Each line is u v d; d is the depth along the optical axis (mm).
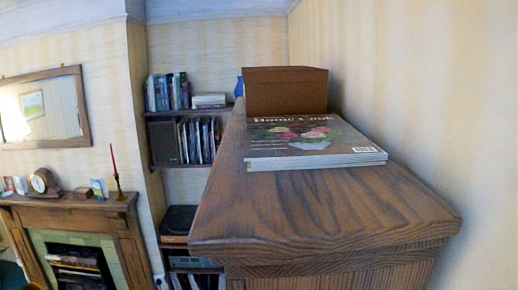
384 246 291
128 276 2115
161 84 1896
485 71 255
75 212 1946
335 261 314
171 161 2037
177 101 1917
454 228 270
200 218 306
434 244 293
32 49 1640
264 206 327
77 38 1634
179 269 2123
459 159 315
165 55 2026
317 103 787
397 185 356
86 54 1668
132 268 2087
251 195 354
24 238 2037
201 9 1932
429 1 343
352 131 541
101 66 1694
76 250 2138
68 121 1784
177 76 1866
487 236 255
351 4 671
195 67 2056
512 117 221
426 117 392
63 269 2223
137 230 1976
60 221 1983
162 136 1978
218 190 370
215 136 2017
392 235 269
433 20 343
